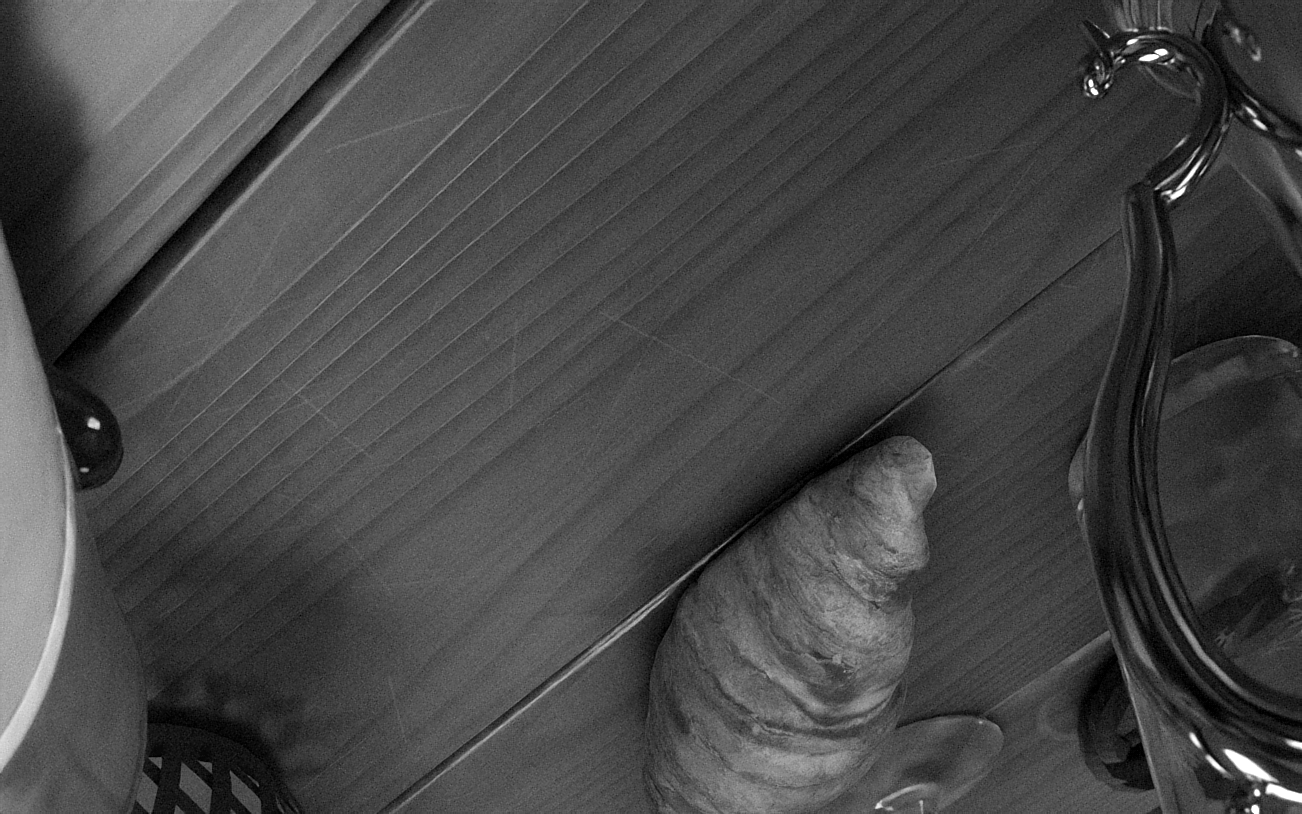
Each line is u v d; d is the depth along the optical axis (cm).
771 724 38.2
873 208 31.1
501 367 31.2
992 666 48.8
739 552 37.8
